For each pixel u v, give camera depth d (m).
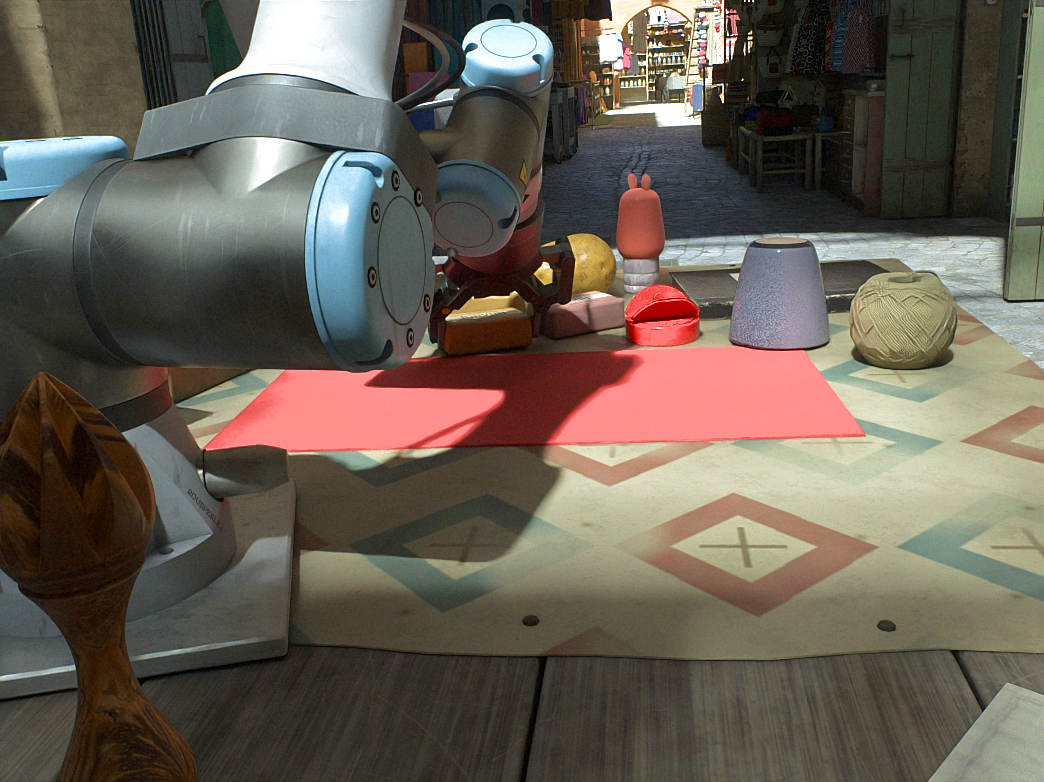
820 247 5.563
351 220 0.359
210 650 0.413
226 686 0.406
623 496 0.561
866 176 6.436
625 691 0.386
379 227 0.376
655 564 0.482
